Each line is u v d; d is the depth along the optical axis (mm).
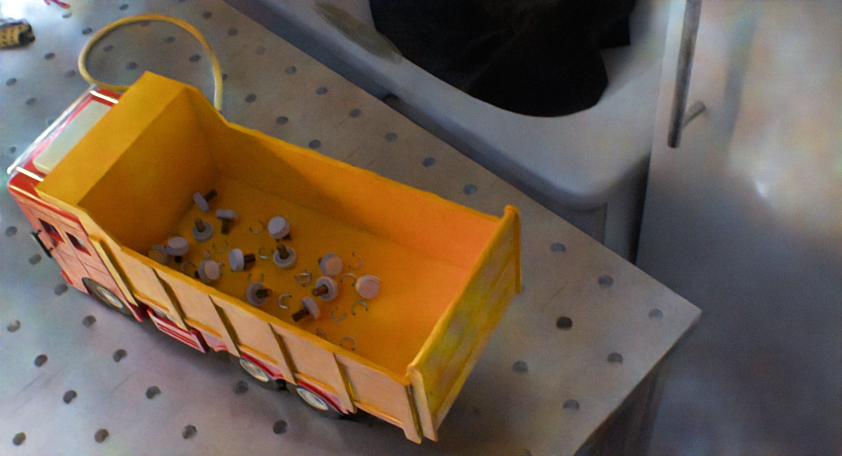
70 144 667
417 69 1026
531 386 680
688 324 698
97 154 627
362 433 671
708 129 795
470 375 692
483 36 1276
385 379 534
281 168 679
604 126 942
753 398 1007
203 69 947
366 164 837
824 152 703
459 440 659
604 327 705
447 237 633
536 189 931
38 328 760
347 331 633
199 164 709
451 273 654
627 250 1037
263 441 674
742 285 896
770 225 808
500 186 805
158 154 660
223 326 610
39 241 695
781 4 646
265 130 879
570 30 1145
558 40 1146
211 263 665
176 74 947
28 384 725
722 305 944
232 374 713
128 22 1010
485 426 664
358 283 640
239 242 692
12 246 822
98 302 771
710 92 764
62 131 677
